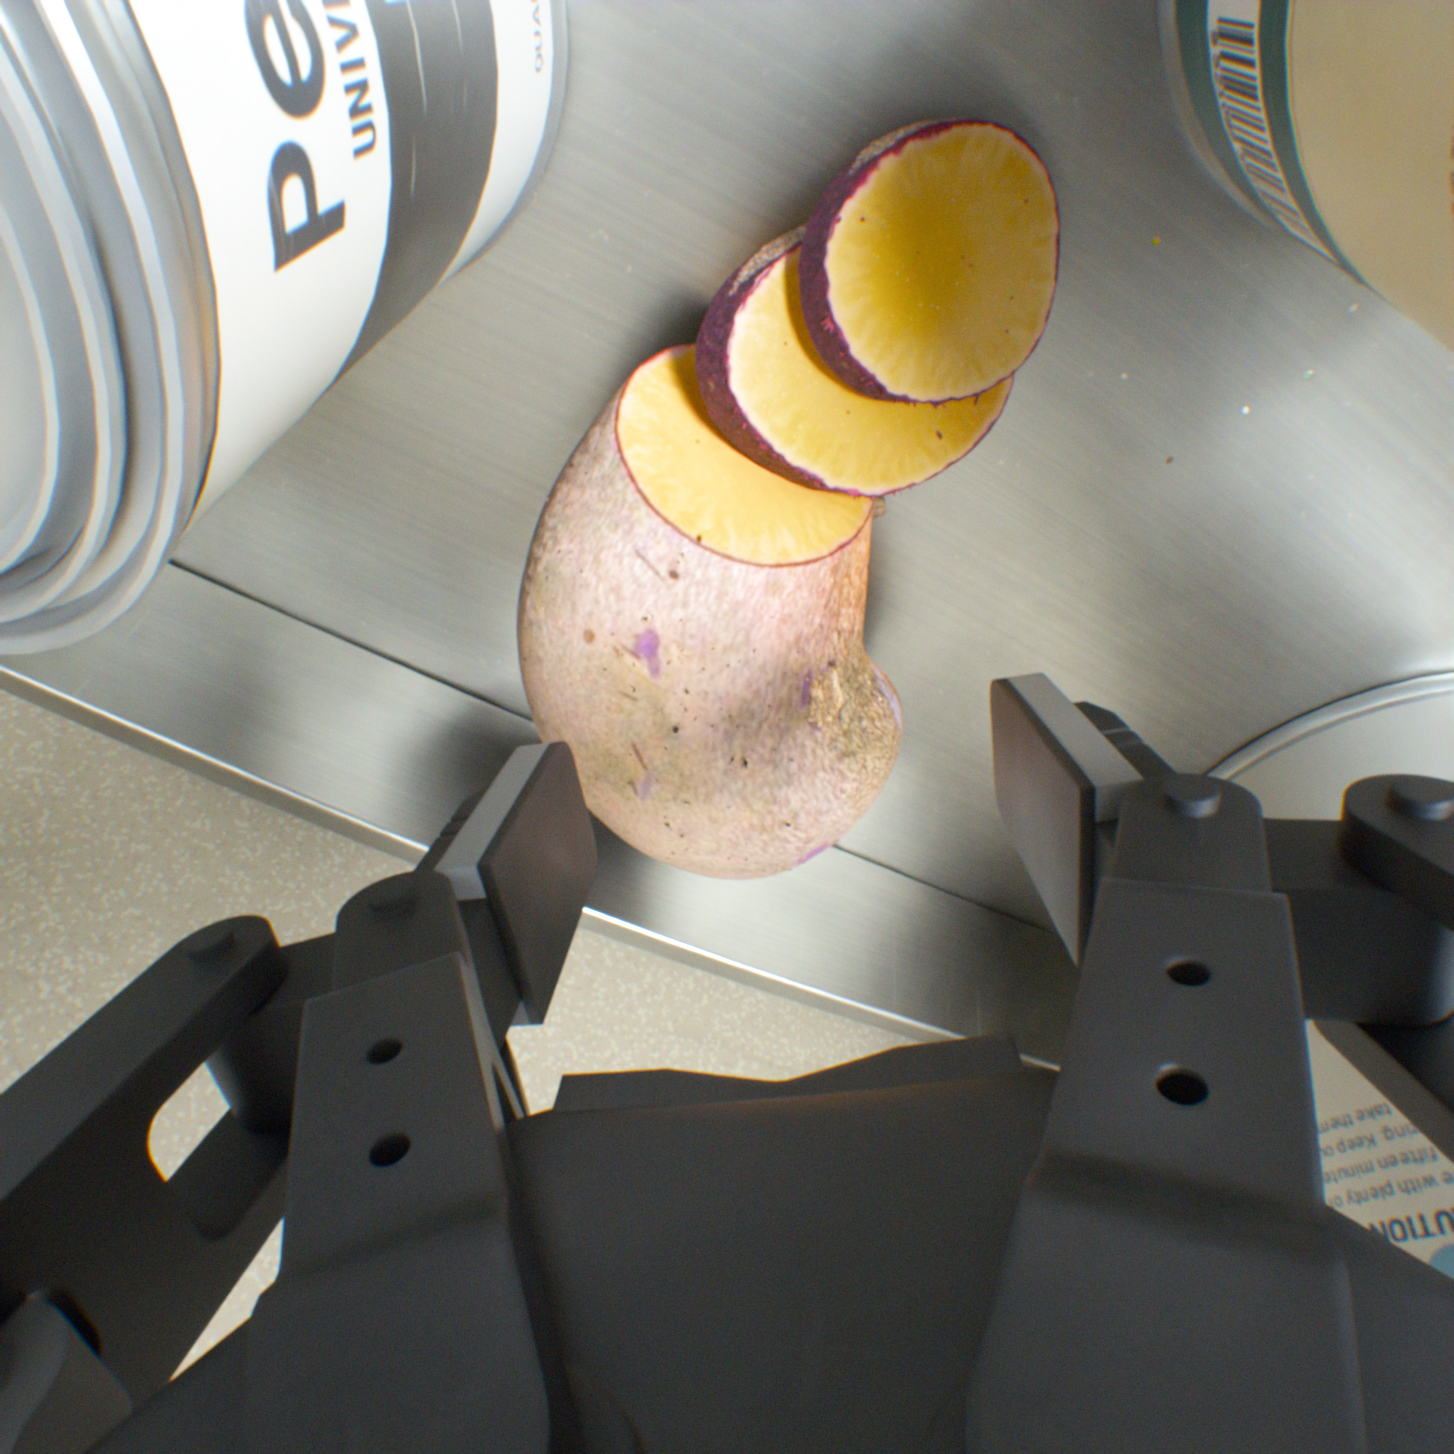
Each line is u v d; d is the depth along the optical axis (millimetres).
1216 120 115
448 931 73
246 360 73
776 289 138
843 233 126
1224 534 189
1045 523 196
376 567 235
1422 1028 62
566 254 165
